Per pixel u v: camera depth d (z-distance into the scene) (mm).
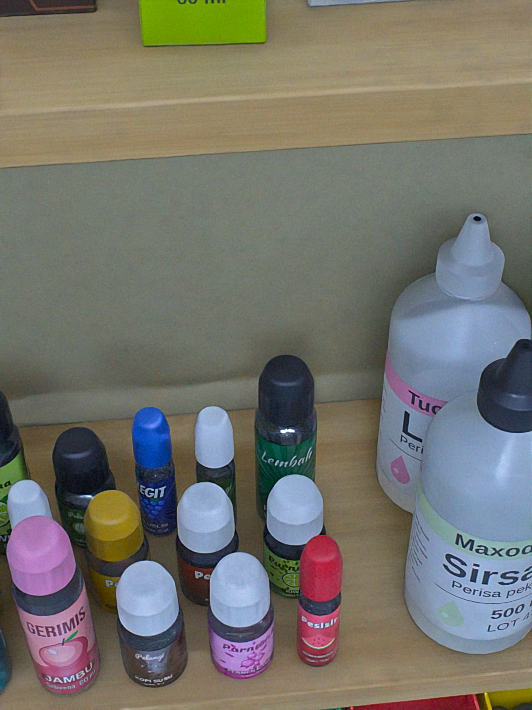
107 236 607
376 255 636
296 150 580
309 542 529
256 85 329
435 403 580
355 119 334
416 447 610
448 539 529
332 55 340
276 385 567
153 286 635
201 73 334
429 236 630
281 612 607
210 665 585
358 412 710
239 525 648
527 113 339
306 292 650
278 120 331
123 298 639
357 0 361
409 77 331
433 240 633
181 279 634
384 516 652
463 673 581
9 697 573
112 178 581
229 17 338
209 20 339
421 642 594
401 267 644
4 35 350
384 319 672
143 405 703
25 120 322
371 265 641
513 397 485
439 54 341
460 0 365
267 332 669
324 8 361
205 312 653
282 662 586
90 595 616
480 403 497
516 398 485
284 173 590
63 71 335
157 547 638
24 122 323
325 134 336
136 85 329
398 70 334
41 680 568
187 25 340
